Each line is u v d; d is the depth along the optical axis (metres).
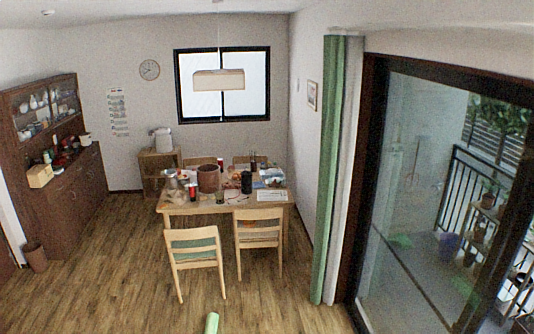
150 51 3.591
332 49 1.718
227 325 2.253
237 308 2.426
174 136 4.065
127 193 4.258
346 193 2.018
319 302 2.439
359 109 1.843
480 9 0.803
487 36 0.797
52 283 2.475
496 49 0.771
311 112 2.969
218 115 4.175
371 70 1.759
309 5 2.732
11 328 1.906
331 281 2.341
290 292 2.612
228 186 2.935
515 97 0.805
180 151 4.109
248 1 2.486
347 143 1.901
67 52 3.386
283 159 4.442
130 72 3.645
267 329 2.229
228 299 2.518
